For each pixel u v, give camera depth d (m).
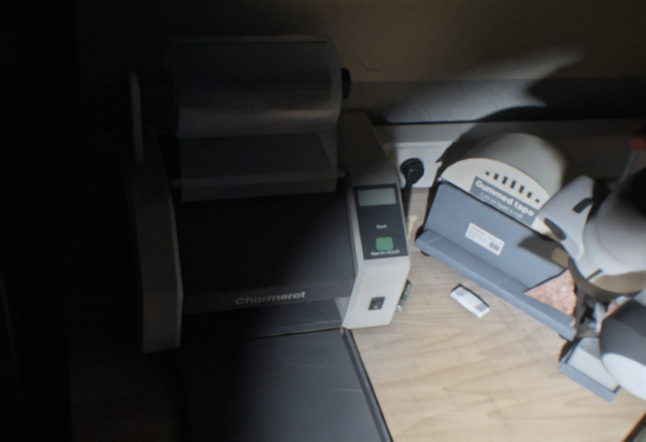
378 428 1.095
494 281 1.290
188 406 1.065
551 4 1.299
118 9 1.147
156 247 1.042
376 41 1.277
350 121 1.207
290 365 1.153
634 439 1.155
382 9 1.237
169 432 1.060
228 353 1.152
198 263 1.067
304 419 1.095
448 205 1.306
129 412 1.072
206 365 1.133
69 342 1.136
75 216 1.298
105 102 1.254
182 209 1.069
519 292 1.281
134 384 1.103
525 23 1.315
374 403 1.108
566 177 1.211
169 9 1.163
